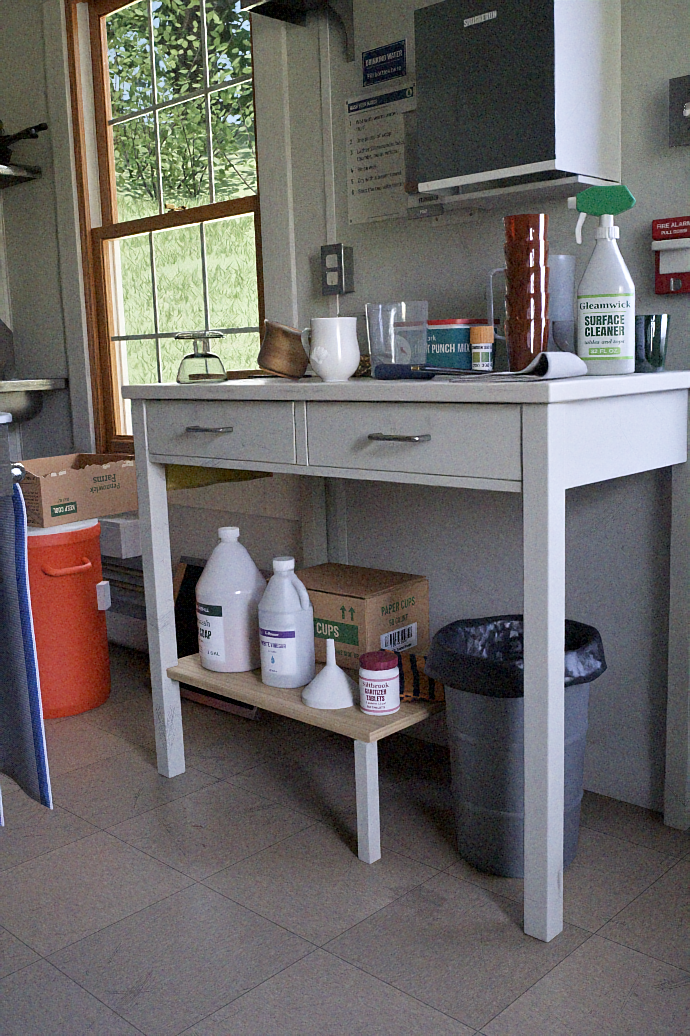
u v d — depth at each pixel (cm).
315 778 217.8
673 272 175.3
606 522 196.0
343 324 173.5
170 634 216.9
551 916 153.8
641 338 185.3
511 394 142.0
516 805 170.0
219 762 228.2
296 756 230.1
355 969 149.2
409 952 153.0
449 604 226.8
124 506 275.3
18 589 72.7
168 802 208.3
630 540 193.0
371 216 225.4
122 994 144.9
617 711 200.5
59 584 254.8
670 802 188.7
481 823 173.7
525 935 156.2
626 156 181.9
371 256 227.6
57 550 253.4
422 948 153.9
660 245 174.0
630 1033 132.5
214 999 143.1
